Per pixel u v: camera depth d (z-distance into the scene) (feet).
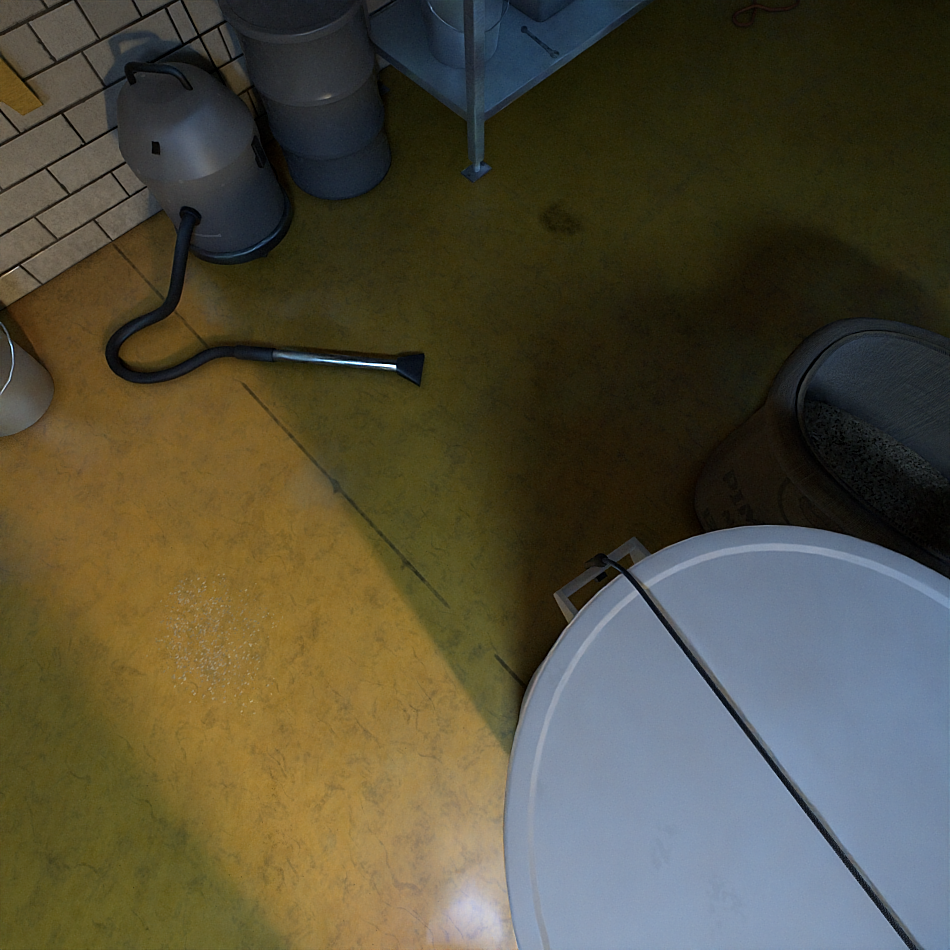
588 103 6.173
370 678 4.104
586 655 1.807
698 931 1.552
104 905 3.633
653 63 6.389
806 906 1.571
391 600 4.301
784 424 2.896
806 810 1.618
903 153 5.879
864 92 6.197
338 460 4.706
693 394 4.906
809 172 5.800
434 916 3.598
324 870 3.688
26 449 4.756
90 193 5.092
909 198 5.667
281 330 5.160
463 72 5.405
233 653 4.169
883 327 3.108
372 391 4.932
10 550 4.452
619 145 5.950
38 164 4.666
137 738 3.971
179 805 3.824
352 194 5.674
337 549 4.442
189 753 3.935
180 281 4.774
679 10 6.703
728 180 5.770
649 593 1.875
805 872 1.598
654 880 1.593
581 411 4.853
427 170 5.840
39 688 4.092
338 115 4.894
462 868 3.687
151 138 4.143
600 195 5.708
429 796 3.835
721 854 1.614
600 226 5.567
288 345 5.103
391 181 5.789
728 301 5.246
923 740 1.716
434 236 5.533
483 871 3.681
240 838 3.754
